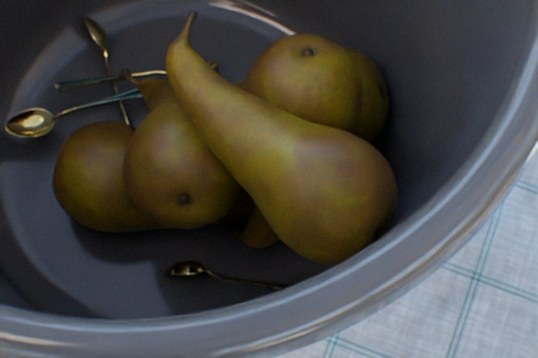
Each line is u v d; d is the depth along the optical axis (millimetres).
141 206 510
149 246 598
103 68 641
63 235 600
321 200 453
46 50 640
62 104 632
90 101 633
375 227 465
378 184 459
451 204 352
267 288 588
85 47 646
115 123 574
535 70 372
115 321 340
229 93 482
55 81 638
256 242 577
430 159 486
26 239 598
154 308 584
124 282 589
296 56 506
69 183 555
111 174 550
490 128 368
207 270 572
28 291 576
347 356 578
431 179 449
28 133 608
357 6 595
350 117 511
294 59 504
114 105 632
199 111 482
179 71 485
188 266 574
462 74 473
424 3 525
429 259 348
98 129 564
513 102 369
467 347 580
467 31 474
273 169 463
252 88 512
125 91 620
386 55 585
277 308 338
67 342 334
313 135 467
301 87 497
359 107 517
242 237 584
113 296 586
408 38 553
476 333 583
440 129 489
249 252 596
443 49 507
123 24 652
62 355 334
